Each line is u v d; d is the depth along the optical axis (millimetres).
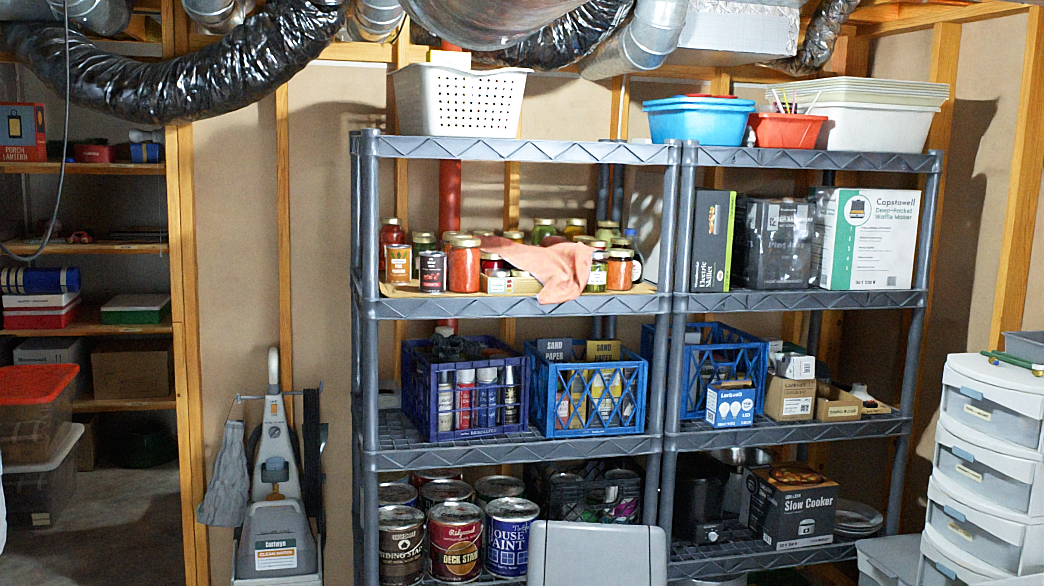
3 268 4093
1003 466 1952
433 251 2350
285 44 2361
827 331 3434
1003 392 1940
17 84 4395
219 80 2390
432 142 2199
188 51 2678
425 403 2445
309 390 2824
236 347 2944
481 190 3062
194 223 2798
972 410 2051
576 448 2462
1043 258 2526
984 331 2760
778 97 2792
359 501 2902
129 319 4307
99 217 4718
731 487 2981
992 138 2711
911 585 2437
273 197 2885
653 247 2662
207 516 2804
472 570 2468
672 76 3124
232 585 2654
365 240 2198
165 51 2636
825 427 2669
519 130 2966
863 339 3378
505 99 2274
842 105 2488
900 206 2611
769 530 2745
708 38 2622
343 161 2922
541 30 2565
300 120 2862
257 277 2919
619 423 2528
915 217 2630
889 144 2580
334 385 3055
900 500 2789
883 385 3261
